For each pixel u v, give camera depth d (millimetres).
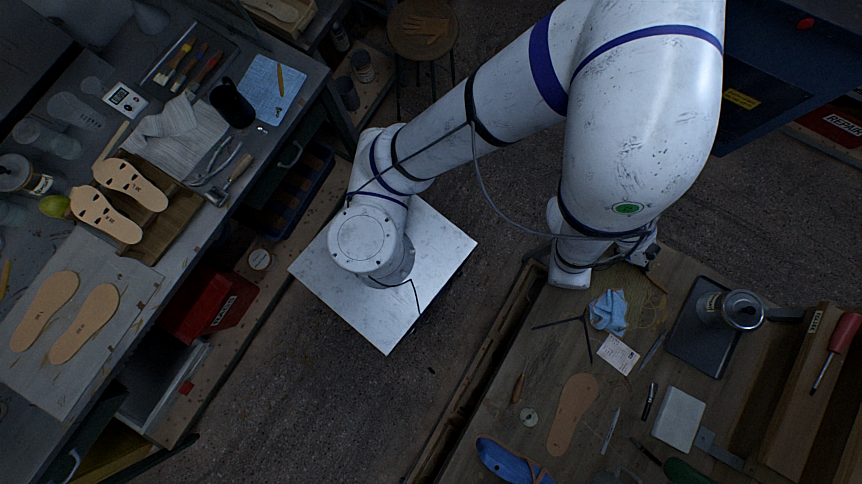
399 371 1775
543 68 351
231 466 1703
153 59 1085
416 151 587
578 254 557
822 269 1851
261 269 1562
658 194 264
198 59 1075
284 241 1695
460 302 1834
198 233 986
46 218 997
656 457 911
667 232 1893
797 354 825
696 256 1868
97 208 913
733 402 934
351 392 1758
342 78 1666
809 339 740
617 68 259
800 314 883
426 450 1524
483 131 457
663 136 240
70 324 941
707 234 1889
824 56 1294
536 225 1905
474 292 1843
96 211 912
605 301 963
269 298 1647
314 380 1770
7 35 848
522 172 1960
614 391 940
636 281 988
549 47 339
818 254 1865
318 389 1762
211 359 1600
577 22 312
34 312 943
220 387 1768
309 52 1160
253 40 1076
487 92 419
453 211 1923
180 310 1332
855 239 1878
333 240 712
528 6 2151
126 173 929
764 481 747
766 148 1974
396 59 1540
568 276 775
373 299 972
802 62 1346
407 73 2076
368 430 1726
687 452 894
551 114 390
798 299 1825
